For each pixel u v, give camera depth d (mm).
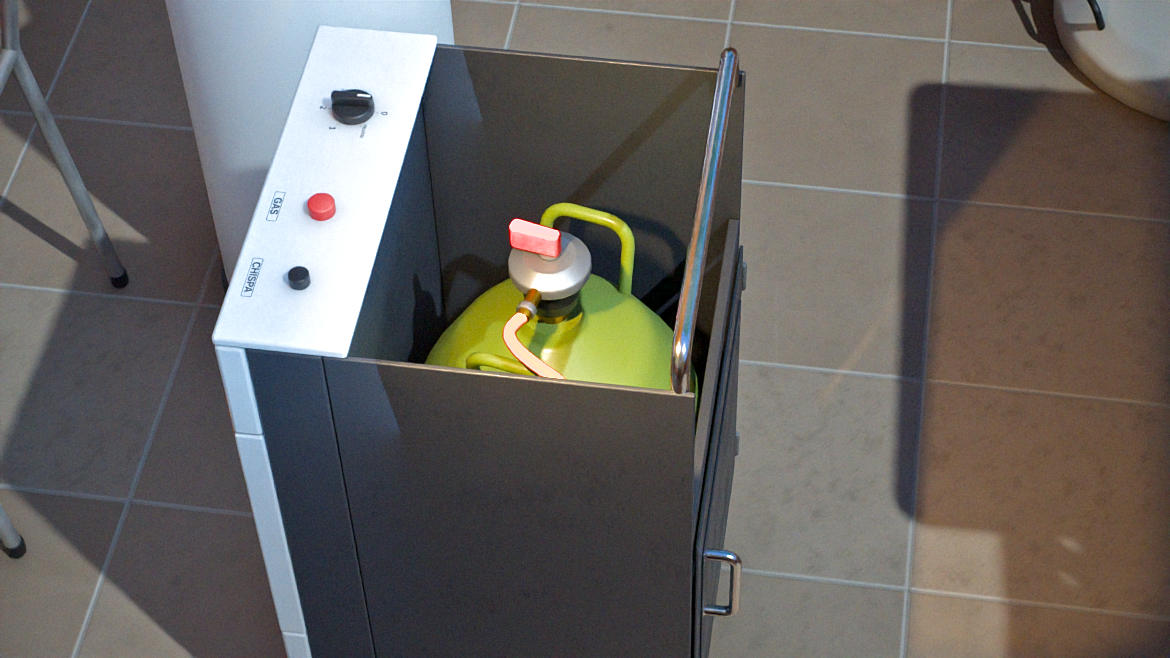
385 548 2226
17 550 2780
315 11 2551
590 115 2313
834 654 2683
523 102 2314
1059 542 2783
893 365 2971
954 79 3322
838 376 2960
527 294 2157
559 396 2000
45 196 3199
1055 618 2711
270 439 2115
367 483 2146
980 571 2757
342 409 2063
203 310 3054
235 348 2020
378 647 2371
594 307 2270
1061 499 2825
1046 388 2941
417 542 2210
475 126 2351
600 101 2296
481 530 2178
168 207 3181
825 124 3266
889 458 2871
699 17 3421
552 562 2201
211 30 2603
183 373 2983
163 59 3381
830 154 3226
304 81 2224
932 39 3380
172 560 2788
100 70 3367
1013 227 3128
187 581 2768
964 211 3149
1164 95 3218
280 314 2027
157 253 3124
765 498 2834
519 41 3393
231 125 2719
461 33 3407
